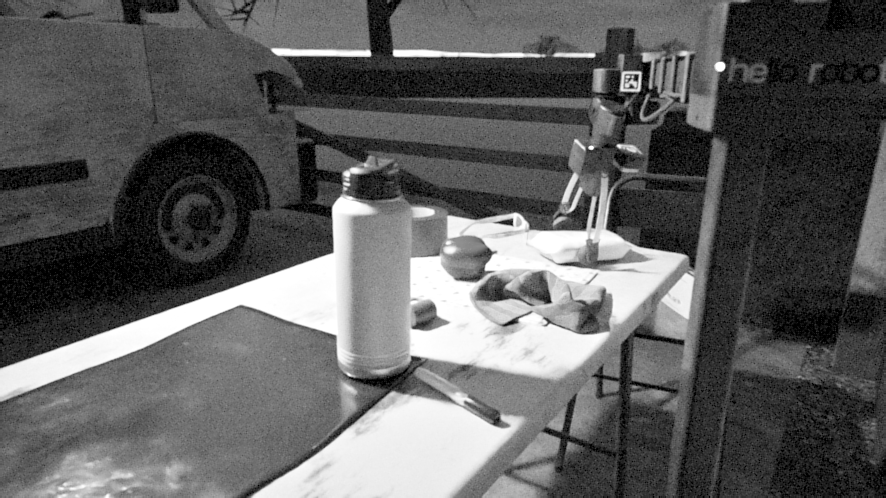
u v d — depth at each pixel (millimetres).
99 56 2564
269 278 1092
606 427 1965
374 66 3594
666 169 2759
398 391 724
